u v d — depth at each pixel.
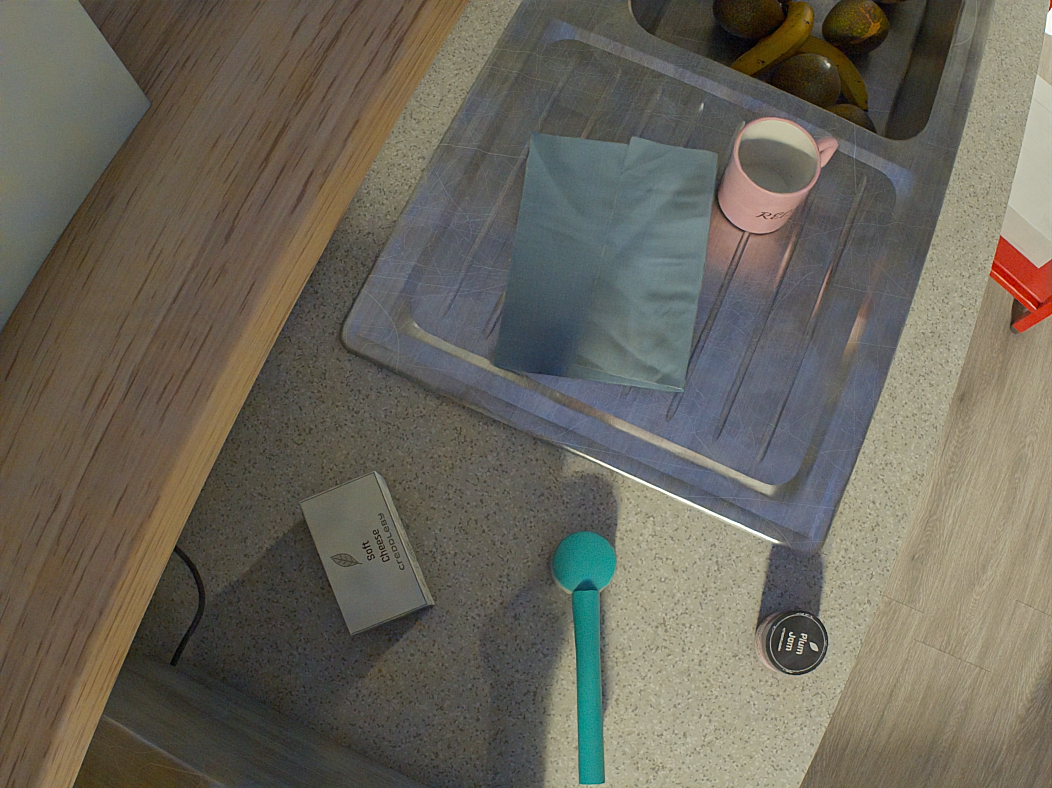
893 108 1.078
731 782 0.777
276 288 0.254
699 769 0.780
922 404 0.843
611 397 0.849
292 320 0.860
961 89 0.908
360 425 0.841
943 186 0.883
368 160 0.277
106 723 0.525
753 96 0.903
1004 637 1.678
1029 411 1.768
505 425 0.840
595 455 0.831
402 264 0.868
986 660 1.670
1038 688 1.656
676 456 0.832
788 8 1.108
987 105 0.908
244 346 0.250
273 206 0.253
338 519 0.775
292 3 0.266
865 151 0.892
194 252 0.250
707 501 0.822
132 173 0.255
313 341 0.856
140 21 0.266
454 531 0.822
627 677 0.797
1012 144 0.899
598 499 0.827
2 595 0.231
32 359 0.245
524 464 0.833
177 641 0.802
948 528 1.722
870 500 0.826
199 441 0.246
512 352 0.855
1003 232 1.669
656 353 0.850
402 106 0.282
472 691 0.795
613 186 0.885
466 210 0.885
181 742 0.558
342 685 0.795
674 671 0.797
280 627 0.805
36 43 0.198
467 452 0.836
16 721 0.224
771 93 0.904
